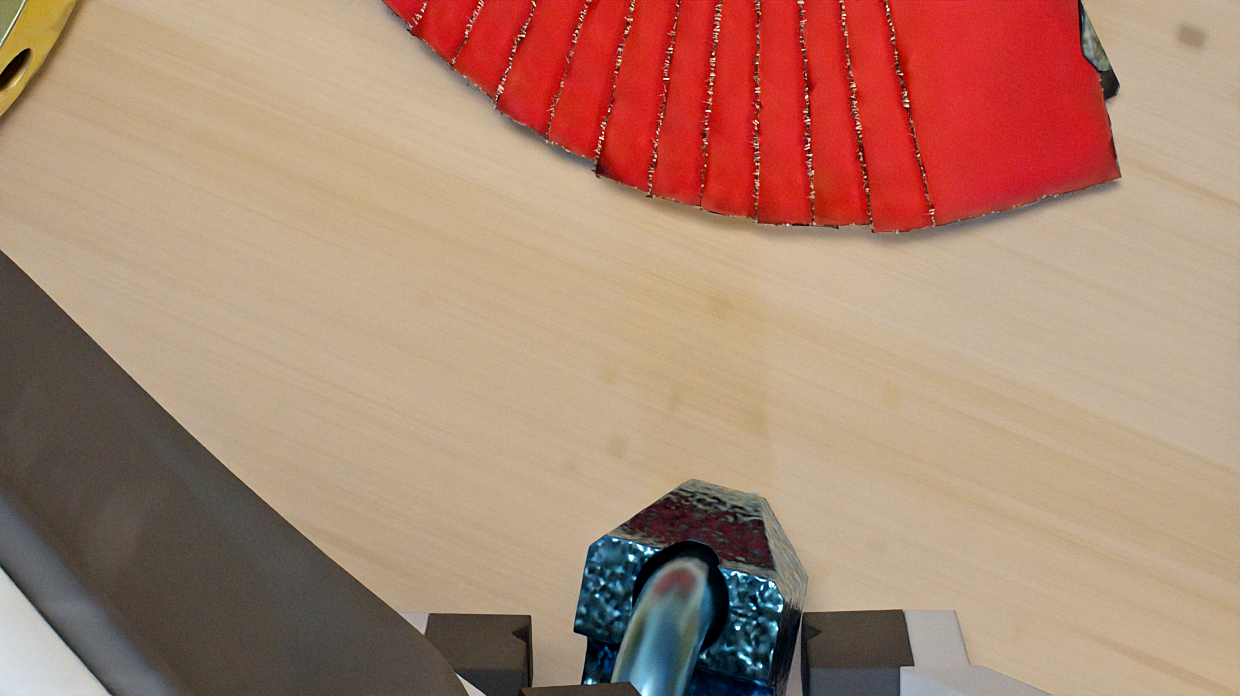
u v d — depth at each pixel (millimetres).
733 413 298
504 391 302
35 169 311
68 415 114
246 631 115
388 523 305
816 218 288
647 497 300
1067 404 292
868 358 296
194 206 308
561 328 301
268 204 306
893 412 296
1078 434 292
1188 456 290
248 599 117
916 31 283
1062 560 293
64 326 119
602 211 300
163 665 102
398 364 304
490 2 292
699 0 287
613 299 300
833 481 297
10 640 99
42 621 100
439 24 294
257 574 119
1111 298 291
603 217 300
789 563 273
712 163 289
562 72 292
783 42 286
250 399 307
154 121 309
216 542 118
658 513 271
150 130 309
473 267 303
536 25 291
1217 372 290
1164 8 290
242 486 121
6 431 108
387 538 305
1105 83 287
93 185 310
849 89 286
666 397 300
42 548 102
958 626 274
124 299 310
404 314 304
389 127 304
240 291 307
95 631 102
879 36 284
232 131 307
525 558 302
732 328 298
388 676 117
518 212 302
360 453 305
